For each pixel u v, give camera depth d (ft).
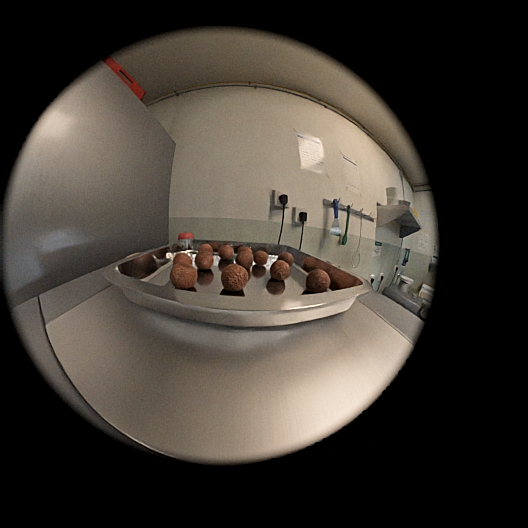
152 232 1.420
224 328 0.253
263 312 0.172
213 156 1.529
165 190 1.587
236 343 0.204
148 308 0.279
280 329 0.231
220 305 0.188
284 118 1.120
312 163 1.277
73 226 0.382
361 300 0.220
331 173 1.234
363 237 1.306
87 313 0.168
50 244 0.209
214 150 1.501
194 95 1.160
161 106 1.286
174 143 1.462
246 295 0.406
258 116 1.205
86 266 0.504
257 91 0.968
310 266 0.553
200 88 1.025
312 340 0.166
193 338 0.214
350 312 0.196
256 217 1.654
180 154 1.576
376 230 1.151
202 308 0.184
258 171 1.494
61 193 0.236
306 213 1.374
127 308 0.262
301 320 0.223
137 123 0.611
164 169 1.425
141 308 0.281
